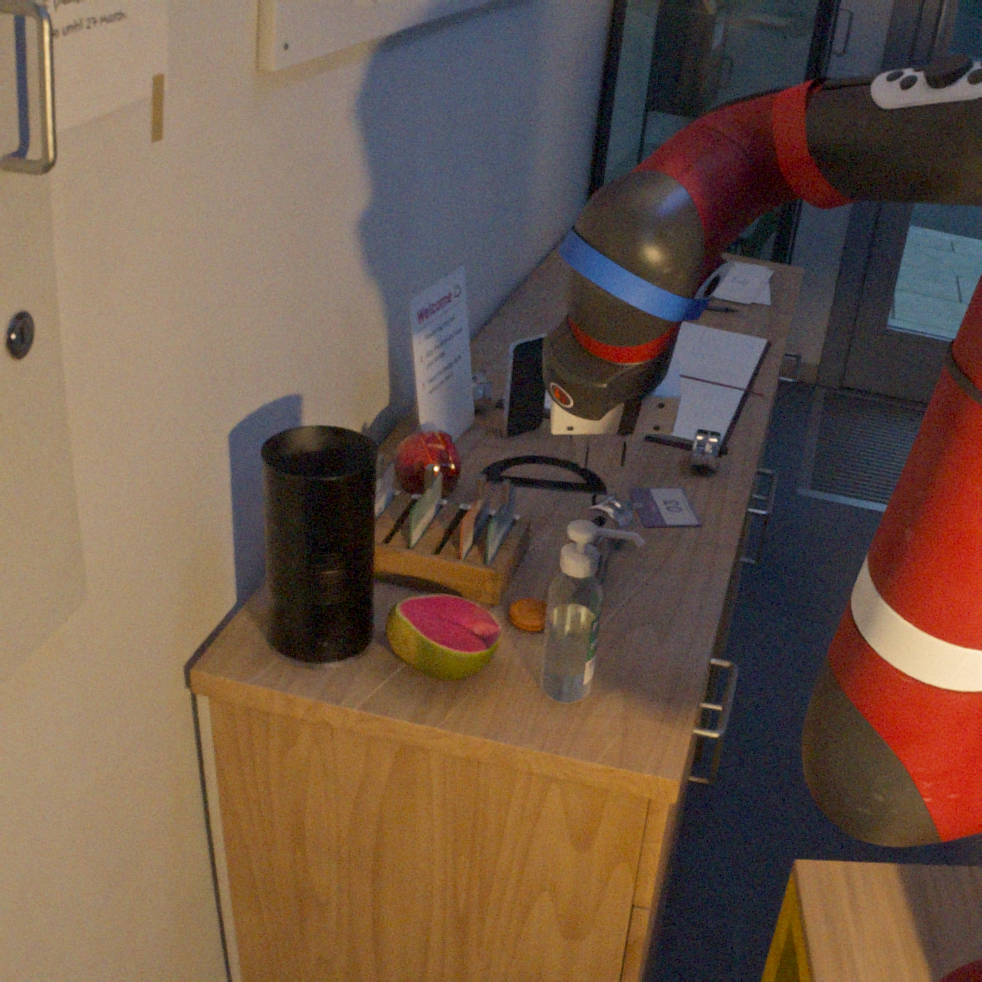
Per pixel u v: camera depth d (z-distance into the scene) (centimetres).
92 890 97.0
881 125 76.5
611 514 134.4
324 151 116.4
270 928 124.0
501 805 110.8
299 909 121.8
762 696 269.9
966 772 70.6
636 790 106.5
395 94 131.6
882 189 79.9
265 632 113.4
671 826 131.2
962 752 69.4
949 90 73.0
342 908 120.8
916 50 372.0
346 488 102.3
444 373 146.1
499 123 175.0
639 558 135.9
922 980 100.5
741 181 84.4
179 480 101.2
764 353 194.1
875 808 72.1
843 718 70.3
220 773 113.8
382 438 153.8
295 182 111.5
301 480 100.3
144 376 91.6
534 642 119.4
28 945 87.4
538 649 118.5
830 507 351.4
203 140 92.3
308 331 122.8
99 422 86.3
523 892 116.0
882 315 414.9
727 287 218.9
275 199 108.1
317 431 108.7
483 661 109.3
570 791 108.9
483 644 110.1
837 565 323.9
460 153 160.0
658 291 80.7
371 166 129.7
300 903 121.3
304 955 125.4
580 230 80.8
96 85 75.7
